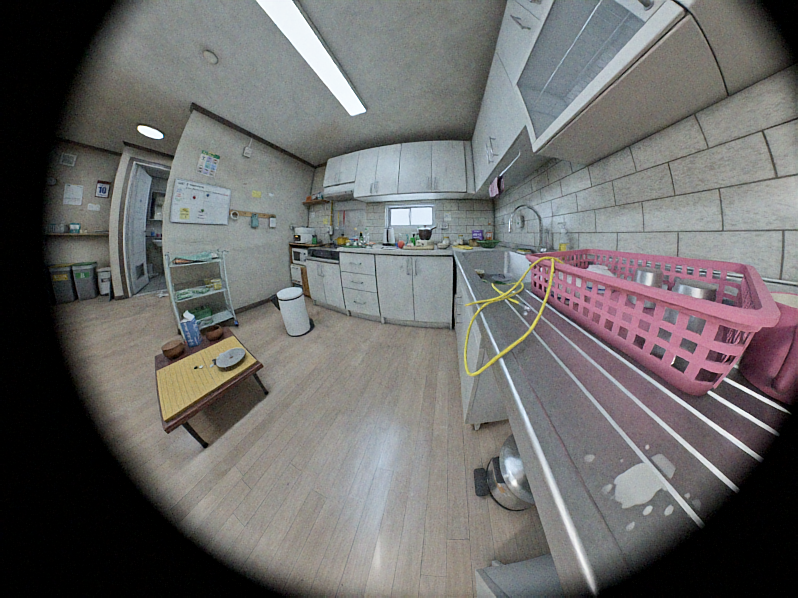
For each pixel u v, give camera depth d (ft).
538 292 0.884
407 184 5.030
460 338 2.424
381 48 1.583
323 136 4.219
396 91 2.944
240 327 1.561
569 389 0.185
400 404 1.451
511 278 3.153
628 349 0.171
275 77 1.206
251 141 2.423
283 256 4.622
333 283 4.253
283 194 4.582
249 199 2.868
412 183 5.021
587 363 0.239
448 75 2.487
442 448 0.715
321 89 2.184
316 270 4.312
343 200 6.231
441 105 3.636
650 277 0.309
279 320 2.722
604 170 1.023
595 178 1.188
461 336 2.298
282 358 1.545
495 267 3.667
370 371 2.130
